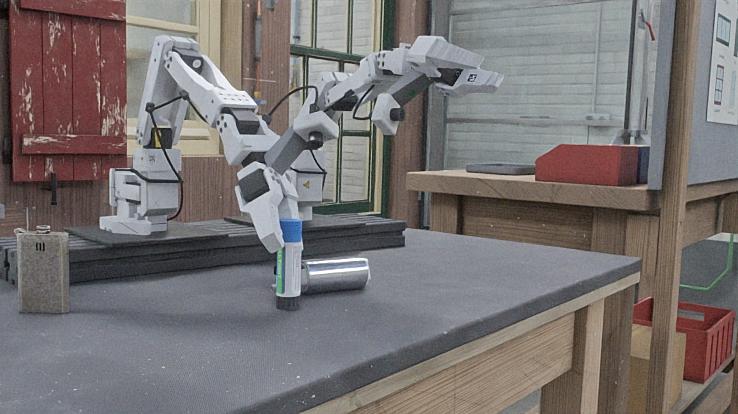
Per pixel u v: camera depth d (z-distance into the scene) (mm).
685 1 1262
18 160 2598
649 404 1346
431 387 800
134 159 934
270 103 3616
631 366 1917
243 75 3460
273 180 752
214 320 708
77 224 2852
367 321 721
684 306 2697
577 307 960
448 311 772
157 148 929
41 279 710
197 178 3299
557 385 1146
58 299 713
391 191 4730
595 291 1008
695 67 1292
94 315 712
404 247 1191
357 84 939
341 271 835
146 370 558
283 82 3676
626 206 1320
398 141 4669
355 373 584
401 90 842
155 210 936
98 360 578
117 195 994
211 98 802
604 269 1047
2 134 2592
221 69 3552
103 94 2779
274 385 534
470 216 1587
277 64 3631
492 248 1209
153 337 645
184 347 619
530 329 849
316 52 4117
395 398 746
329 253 1111
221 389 522
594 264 1086
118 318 704
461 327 716
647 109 4046
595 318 1134
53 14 2628
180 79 846
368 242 1159
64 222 2809
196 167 3289
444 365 699
